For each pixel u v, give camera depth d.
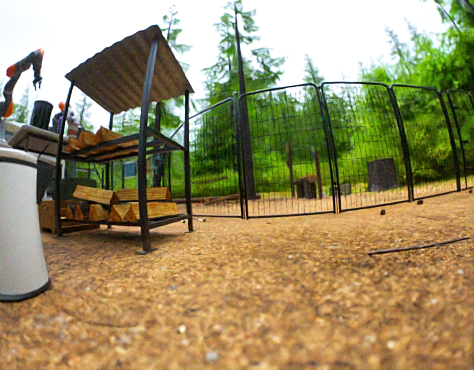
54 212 0.711
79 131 1.548
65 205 0.799
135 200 0.898
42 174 0.253
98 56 0.689
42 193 0.250
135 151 0.982
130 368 0.108
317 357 0.130
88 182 1.527
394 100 1.152
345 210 1.168
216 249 0.624
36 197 0.236
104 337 0.146
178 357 0.143
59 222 0.684
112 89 0.953
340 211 1.175
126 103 1.119
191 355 0.148
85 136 0.732
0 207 0.134
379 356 0.099
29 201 0.207
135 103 1.148
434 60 2.951
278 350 0.154
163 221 0.719
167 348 0.156
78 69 0.707
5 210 0.144
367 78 4.905
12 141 0.755
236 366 0.133
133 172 3.419
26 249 0.176
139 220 0.636
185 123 1.055
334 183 1.199
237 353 0.154
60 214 0.752
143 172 0.613
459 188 0.926
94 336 0.140
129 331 0.174
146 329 0.187
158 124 7.532
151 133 0.686
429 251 0.279
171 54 0.806
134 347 0.145
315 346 0.148
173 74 0.944
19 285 0.134
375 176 3.236
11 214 0.156
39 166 0.247
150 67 0.649
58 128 1.070
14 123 2.481
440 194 0.988
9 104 0.743
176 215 0.932
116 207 0.677
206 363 0.137
